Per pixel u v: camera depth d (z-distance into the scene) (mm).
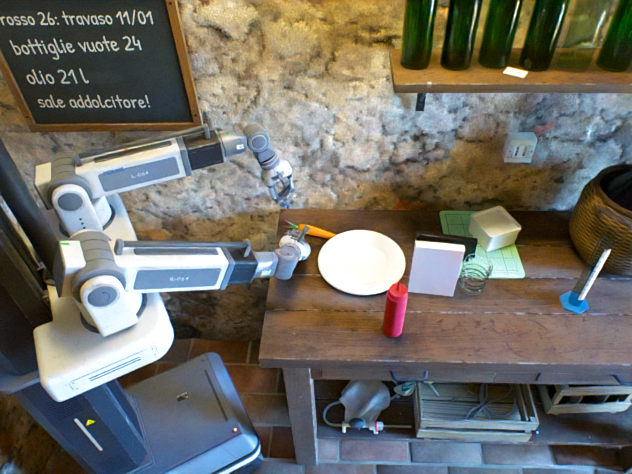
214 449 1717
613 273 1449
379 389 1911
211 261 1130
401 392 1887
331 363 1299
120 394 1626
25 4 1250
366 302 1417
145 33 1293
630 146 1496
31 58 1355
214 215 1775
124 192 1721
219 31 1301
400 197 1674
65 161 1215
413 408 1885
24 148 1603
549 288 1432
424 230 1620
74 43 1320
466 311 1383
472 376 1400
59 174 1177
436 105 1429
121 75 1381
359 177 1628
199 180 1663
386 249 1544
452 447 1951
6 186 975
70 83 1404
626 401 1797
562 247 1547
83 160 1231
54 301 1130
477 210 1683
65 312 1107
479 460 1911
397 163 1586
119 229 1298
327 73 1377
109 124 1490
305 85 1403
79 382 1023
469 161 1556
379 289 1419
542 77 1164
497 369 1286
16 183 985
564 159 1538
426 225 1637
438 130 1486
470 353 1287
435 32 1279
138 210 1772
